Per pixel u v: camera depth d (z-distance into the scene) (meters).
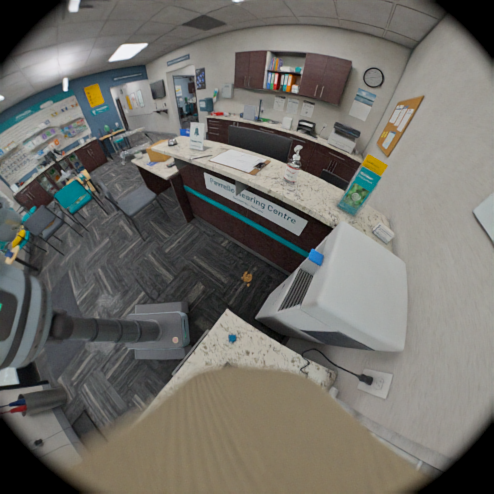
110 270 1.296
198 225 1.783
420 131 0.410
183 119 6.165
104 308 1.043
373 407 0.158
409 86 0.509
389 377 0.185
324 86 1.249
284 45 1.116
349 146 1.585
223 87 2.099
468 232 0.143
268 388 0.064
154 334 0.793
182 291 1.295
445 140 0.232
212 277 1.412
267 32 1.008
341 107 1.507
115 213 1.819
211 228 1.770
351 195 0.514
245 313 1.234
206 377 0.074
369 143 1.599
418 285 0.270
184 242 1.621
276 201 0.859
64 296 0.964
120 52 0.985
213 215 1.480
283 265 1.366
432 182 0.315
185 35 1.100
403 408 0.099
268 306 0.884
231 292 1.340
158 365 0.865
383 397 0.157
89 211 1.816
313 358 0.569
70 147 1.976
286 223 0.935
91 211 1.819
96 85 1.547
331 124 1.805
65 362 0.570
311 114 1.862
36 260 1.081
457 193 0.190
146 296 1.211
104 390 0.581
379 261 0.314
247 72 1.550
